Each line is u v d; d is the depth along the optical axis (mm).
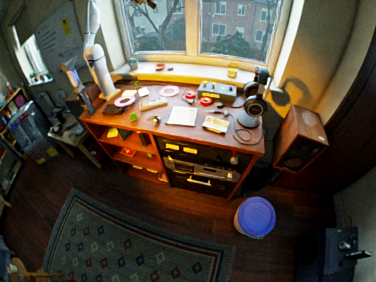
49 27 593
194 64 949
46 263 705
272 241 1017
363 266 380
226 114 674
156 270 897
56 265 737
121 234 1058
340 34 372
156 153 805
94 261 872
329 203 1156
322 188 1149
